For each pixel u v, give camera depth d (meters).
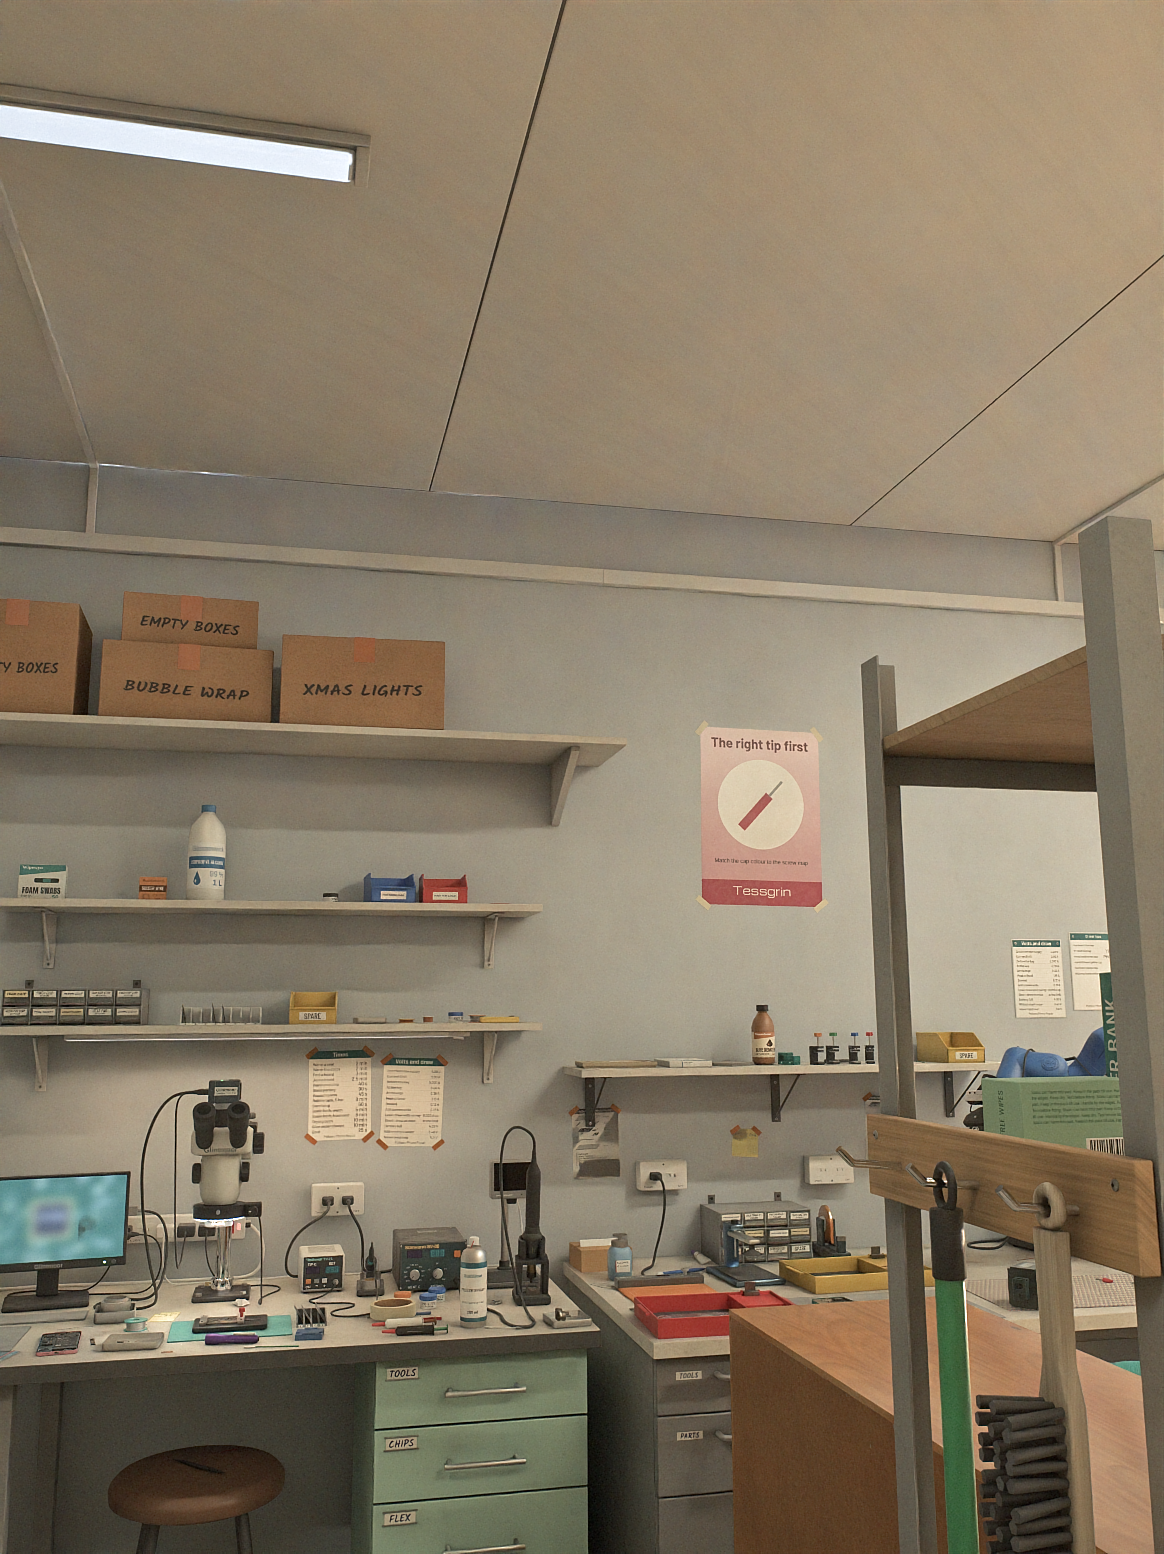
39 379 2.842
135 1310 2.619
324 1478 2.999
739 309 2.574
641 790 3.456
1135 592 0.883
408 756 3.281
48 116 1.949
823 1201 3.373
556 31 1.842
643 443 3.181
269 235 2.320
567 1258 3.205
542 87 1.953
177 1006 3.105
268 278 2.456
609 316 2.597
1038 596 3.831
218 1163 2.564
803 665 3.624
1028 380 2.873
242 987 3.145
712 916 3.439
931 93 1.969
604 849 3.405
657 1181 3.251
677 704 3.521
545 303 2.548
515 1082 3.251
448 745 3.148
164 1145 3.046
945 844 3.626
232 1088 2.608
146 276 2.447
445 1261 2.883
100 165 2.126
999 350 2.741
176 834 3.172
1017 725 1.119
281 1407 3.005
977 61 1.903
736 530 3.650
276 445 3.181
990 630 3.776
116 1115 3.034
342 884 3.240
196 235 2.319
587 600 3.514
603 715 3.468
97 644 3.208
